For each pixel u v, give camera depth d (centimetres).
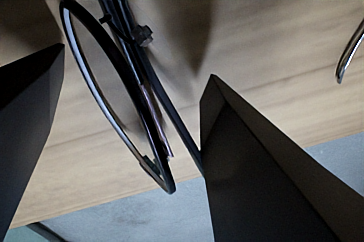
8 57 7.3
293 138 11.8
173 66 8.3
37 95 5.5
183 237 237.8
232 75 8.9
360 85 10.2
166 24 7.3
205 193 192.5
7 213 5.5
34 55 6.0
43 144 6.6
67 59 7.6
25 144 5.5
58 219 184.7
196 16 7.3
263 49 8.4
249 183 5.7
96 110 9.0
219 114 6.9
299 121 11.1
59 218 184.1
